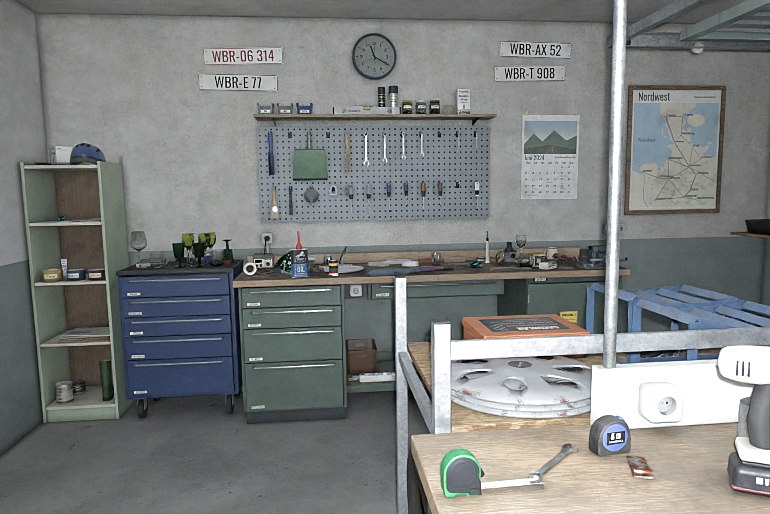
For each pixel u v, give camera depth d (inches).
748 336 50.97
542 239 166.83
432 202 161.13
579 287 142.44
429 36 156.72
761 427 36.84
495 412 50.89
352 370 151.46
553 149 163.98
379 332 164.96
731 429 47.07
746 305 62.10
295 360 137.05
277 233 158.62
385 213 160.10
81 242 153.11
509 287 154.70
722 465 41.02
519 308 147.12
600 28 161.40
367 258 161.05
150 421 142.65
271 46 152.70
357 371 151.62
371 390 143.37
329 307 136.41
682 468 40.67
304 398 138.37
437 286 138.59
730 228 172.62
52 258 148.14
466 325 73.86
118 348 145.38
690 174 168.92
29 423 137.07
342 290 137.06
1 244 127.36
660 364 47.65
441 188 159.02
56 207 151.14
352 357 150.96
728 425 47.86
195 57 151.02
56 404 144.18
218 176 155.18
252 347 135.59
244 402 137.74
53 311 147.87
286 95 154.57
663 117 166.02
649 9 150.10
